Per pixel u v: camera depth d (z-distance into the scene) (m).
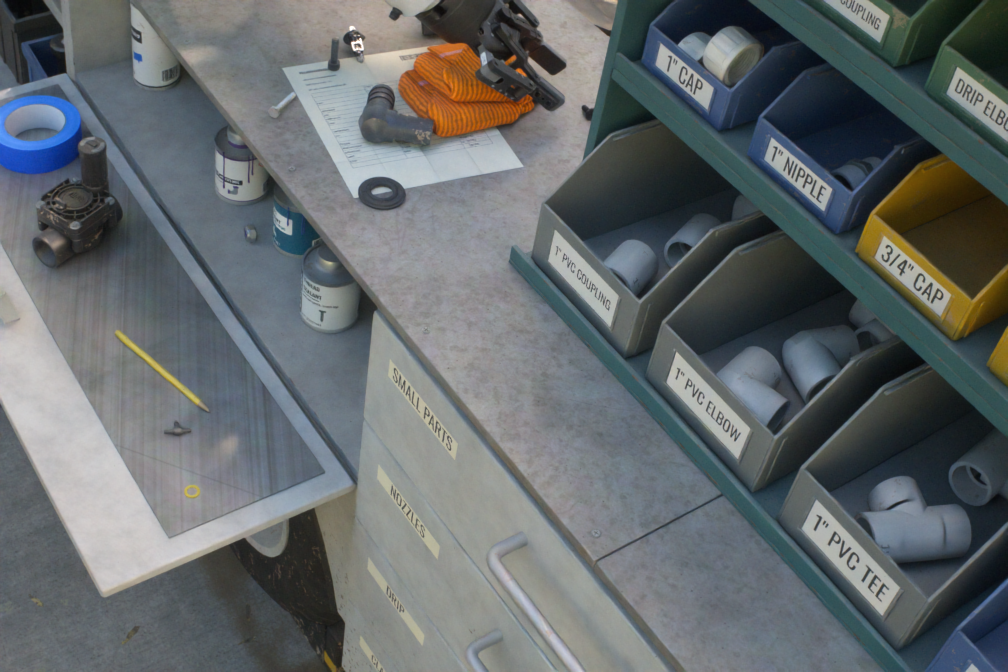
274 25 1.417
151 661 1.938
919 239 0.984
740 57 1.047
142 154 1.686
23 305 1.470
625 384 1.104
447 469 1.149
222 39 1.386
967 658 0.884
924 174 0.942
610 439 1.064
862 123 1.085
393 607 1.376
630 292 1.081
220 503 1.315
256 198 1.643
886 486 1.008
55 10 1.940
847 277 0.950
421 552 1.261
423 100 1.329
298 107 1.318
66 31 1.763
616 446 1.060
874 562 0.934
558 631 1.075
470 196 1.255
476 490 1.115
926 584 0.991
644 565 0.981
